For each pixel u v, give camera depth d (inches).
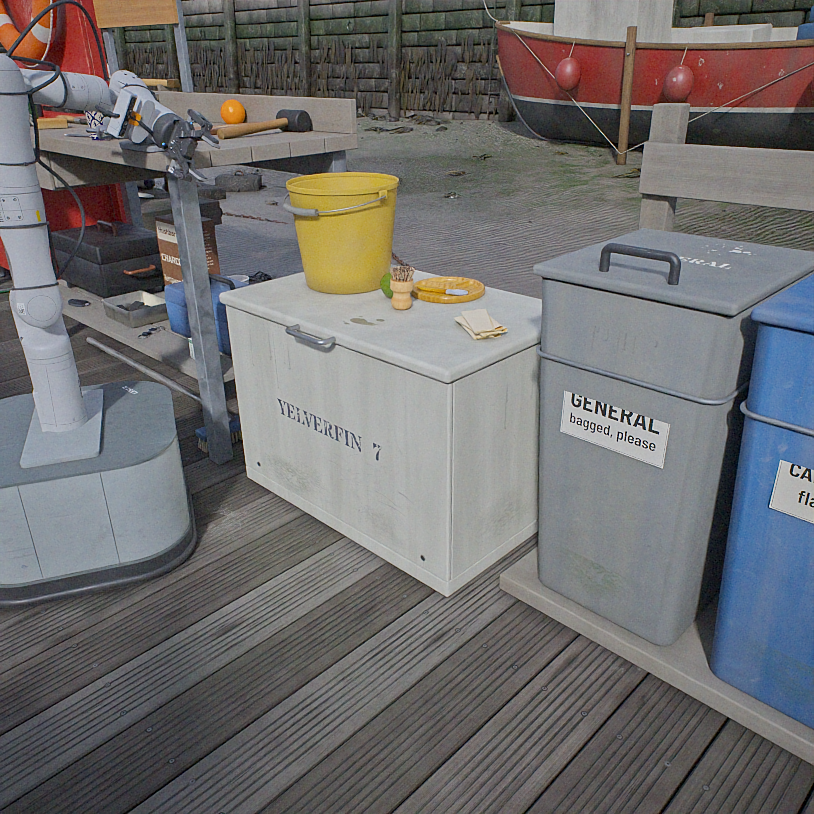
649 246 54.07
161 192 254.45
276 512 74.73
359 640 58.15
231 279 93.64
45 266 59.24
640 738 49.55
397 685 53.97
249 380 73.98
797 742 47.79
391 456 61.61
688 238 56.05
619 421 50.01
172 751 49.31
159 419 67.61
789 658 47.37
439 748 49.07
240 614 61.18
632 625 55.75
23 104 55.14
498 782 46.78
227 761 48.52
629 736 49.70
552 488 56.58
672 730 50.10
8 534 59.55
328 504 70.95
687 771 47.46
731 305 41.73
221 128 79.16
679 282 45.62
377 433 61.95
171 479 64.47
